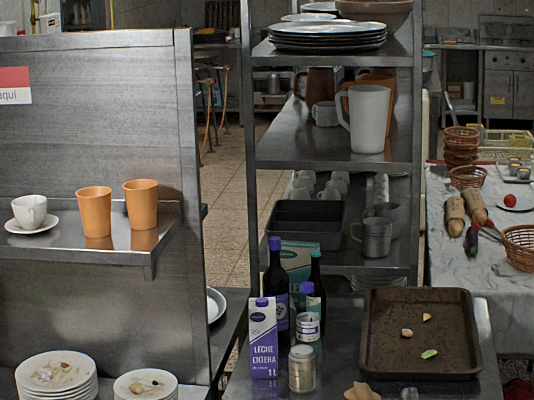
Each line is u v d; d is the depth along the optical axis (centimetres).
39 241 180.4
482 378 206.8
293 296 250.1
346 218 306.5
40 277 208.7
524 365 380.8
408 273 261.0
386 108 256.9
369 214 309.9
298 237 275.4
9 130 197.4
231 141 811.6
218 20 901.4
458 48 798.1
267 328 208.0
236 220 592.7
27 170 199.9
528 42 820.2
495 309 259.2
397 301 253.0
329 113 295.0
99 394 205.7
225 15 896.0
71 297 209.0
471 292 257.7
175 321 206.0
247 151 256.9
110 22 694.5
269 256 248.1
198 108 836.5
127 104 190.4
